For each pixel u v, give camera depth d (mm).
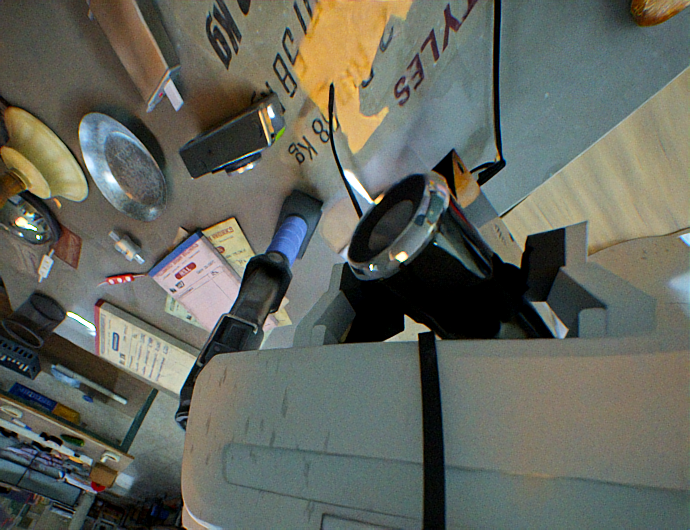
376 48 254
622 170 369
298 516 96
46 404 3343
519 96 261
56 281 584
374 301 128
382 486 89
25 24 303
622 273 409
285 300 524
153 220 434
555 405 69
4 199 337
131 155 355
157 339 653
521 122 272
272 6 252
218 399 126
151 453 4200
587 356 68
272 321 556
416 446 85
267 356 119
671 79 253
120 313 616
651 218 401
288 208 347
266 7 253
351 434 95
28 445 5909
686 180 373
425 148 298
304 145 318
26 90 340
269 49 267
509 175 301
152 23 262
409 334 1561
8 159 348
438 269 82
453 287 87
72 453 2098
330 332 132
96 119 320
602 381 65
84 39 296
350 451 94
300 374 109
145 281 547
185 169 363
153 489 6286
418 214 73
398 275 85
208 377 132
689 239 409
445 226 75
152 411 3024
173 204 407
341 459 97
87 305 632
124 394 2378
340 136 304
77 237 482
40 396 3384
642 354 63
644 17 228
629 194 385
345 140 306
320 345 111
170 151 348
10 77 336
